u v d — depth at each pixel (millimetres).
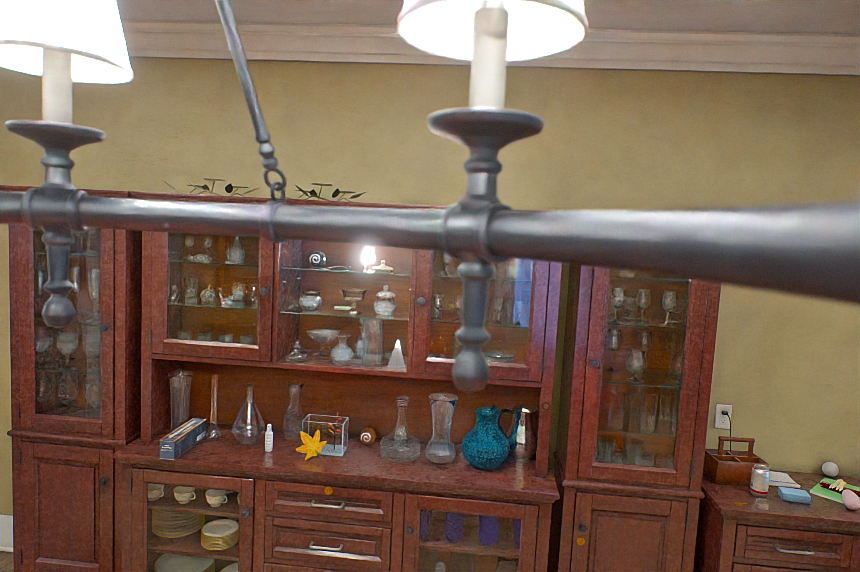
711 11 2267
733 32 2472
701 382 2384
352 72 2754
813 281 173
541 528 2379
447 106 2725
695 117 2623
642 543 2464
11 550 3123
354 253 2796
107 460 2664
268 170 525
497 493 2361
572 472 2468
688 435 2400
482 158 396
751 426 2717
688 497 2425
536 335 2425
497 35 389
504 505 2378
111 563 2708
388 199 2790
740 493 2431
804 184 2603
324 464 2506
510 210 395
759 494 2395
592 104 2661
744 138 2611
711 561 2398
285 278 2609
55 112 545
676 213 251
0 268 3016
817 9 2196
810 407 2684
